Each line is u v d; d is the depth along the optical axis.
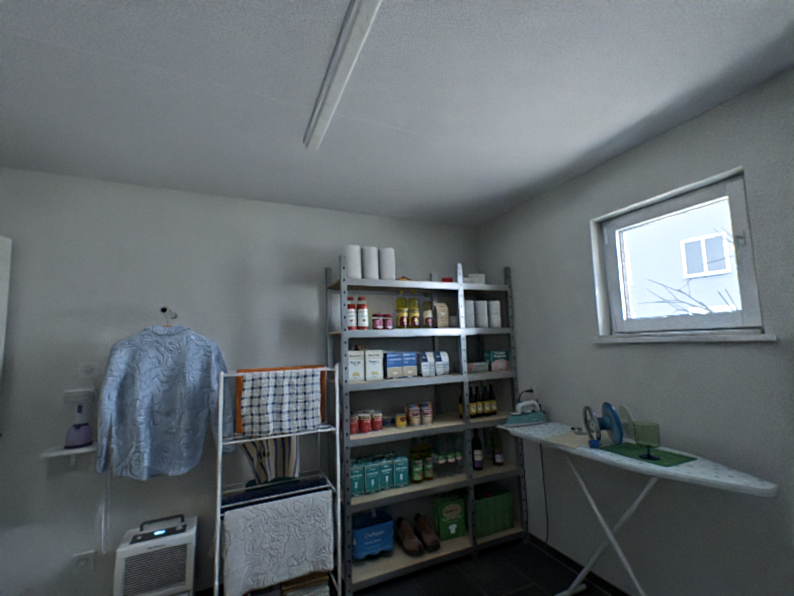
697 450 1.692
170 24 1.141
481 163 2.064
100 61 1.279
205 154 1.880
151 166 1.989
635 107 1.624
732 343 1.579
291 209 2.561
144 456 1.820
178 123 1.623
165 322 2.184
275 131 1.698
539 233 2.544
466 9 1.117
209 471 2.197
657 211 1.929
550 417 2.443
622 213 2.091
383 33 1.189
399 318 2.479
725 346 1.601
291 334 2.471
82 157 1.887
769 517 1.479
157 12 1.101
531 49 1.277
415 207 2.691
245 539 1.803
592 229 2.194
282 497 2.072
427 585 2.172
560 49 1.283
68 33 1.170
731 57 1.366
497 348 2.927
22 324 1.931
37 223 1.998
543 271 2.508
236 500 1.985
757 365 1.508
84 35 1.177
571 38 1.240
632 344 1.956
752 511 1.524
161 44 1.212
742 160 1.560
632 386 1.955
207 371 2.023
